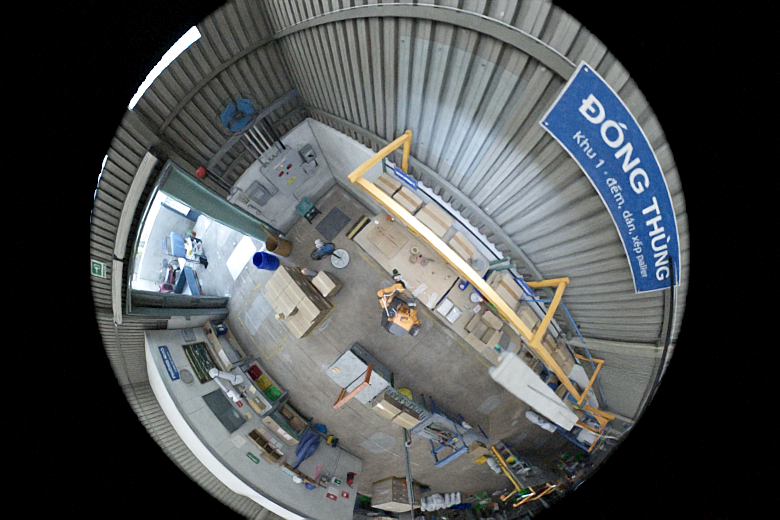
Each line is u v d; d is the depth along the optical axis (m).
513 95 0.454
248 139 1.444
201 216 3.930
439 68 0.559
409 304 2.215
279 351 3.139
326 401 2.902
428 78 0.683
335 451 2.320
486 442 1.952
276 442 1.585
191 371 1.283
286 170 2.296
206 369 1.703
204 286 3.407
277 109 1.542
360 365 2.502
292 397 2.878
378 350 3.196
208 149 1.091
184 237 3.574
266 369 3.013
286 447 1.624
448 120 0.876
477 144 0.881
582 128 0.259
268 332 3.226
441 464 1.321
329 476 1.397
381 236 2.766
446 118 0.871
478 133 0.805
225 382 1.934
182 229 3.341
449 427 2.165
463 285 2.612
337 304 3.388
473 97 0.613
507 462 1.413
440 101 0.796
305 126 2.102
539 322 1.431
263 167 2.021
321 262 3.564
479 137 0.823
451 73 0.566
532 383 0.389
